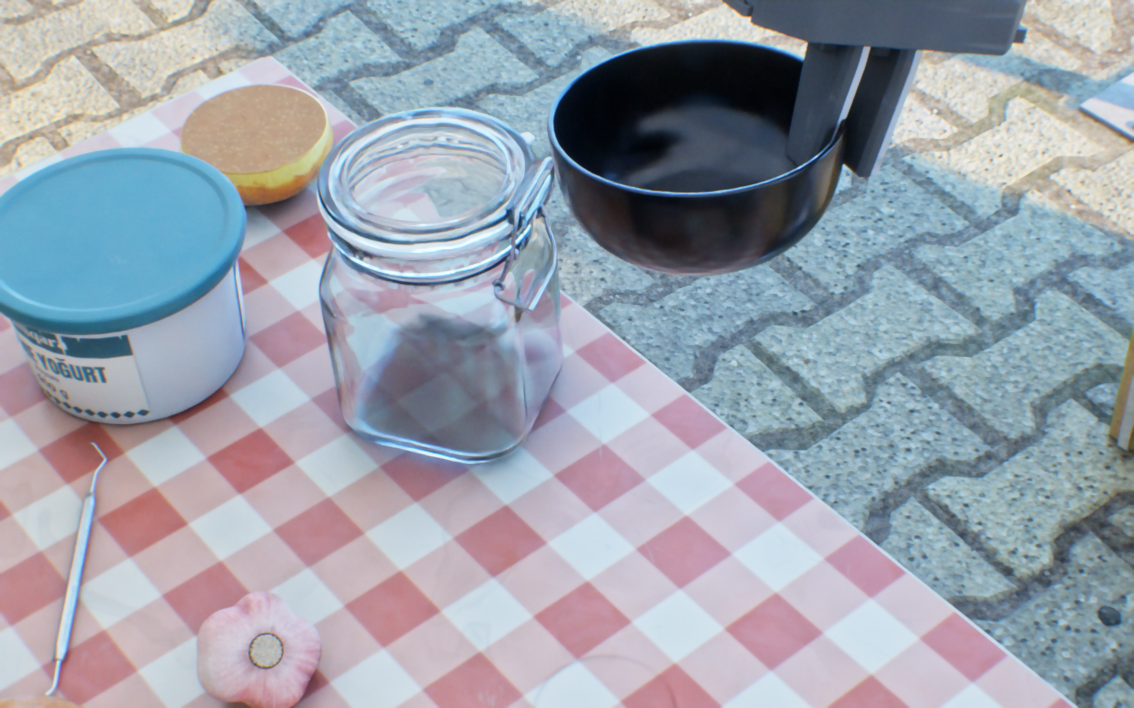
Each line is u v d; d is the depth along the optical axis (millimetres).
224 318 993
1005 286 2138
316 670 883
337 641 895
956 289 2138
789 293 2143
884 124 752
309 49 2518
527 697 868
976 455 1957
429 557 929
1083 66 2431
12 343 1050
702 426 985
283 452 983
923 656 876
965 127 2350
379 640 894
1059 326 2089
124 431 998
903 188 2267
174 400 995
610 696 867
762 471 961
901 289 2141
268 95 1133
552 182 915
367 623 902
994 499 1914
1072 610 1810
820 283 2154
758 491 952
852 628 889
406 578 920
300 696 860
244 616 847
